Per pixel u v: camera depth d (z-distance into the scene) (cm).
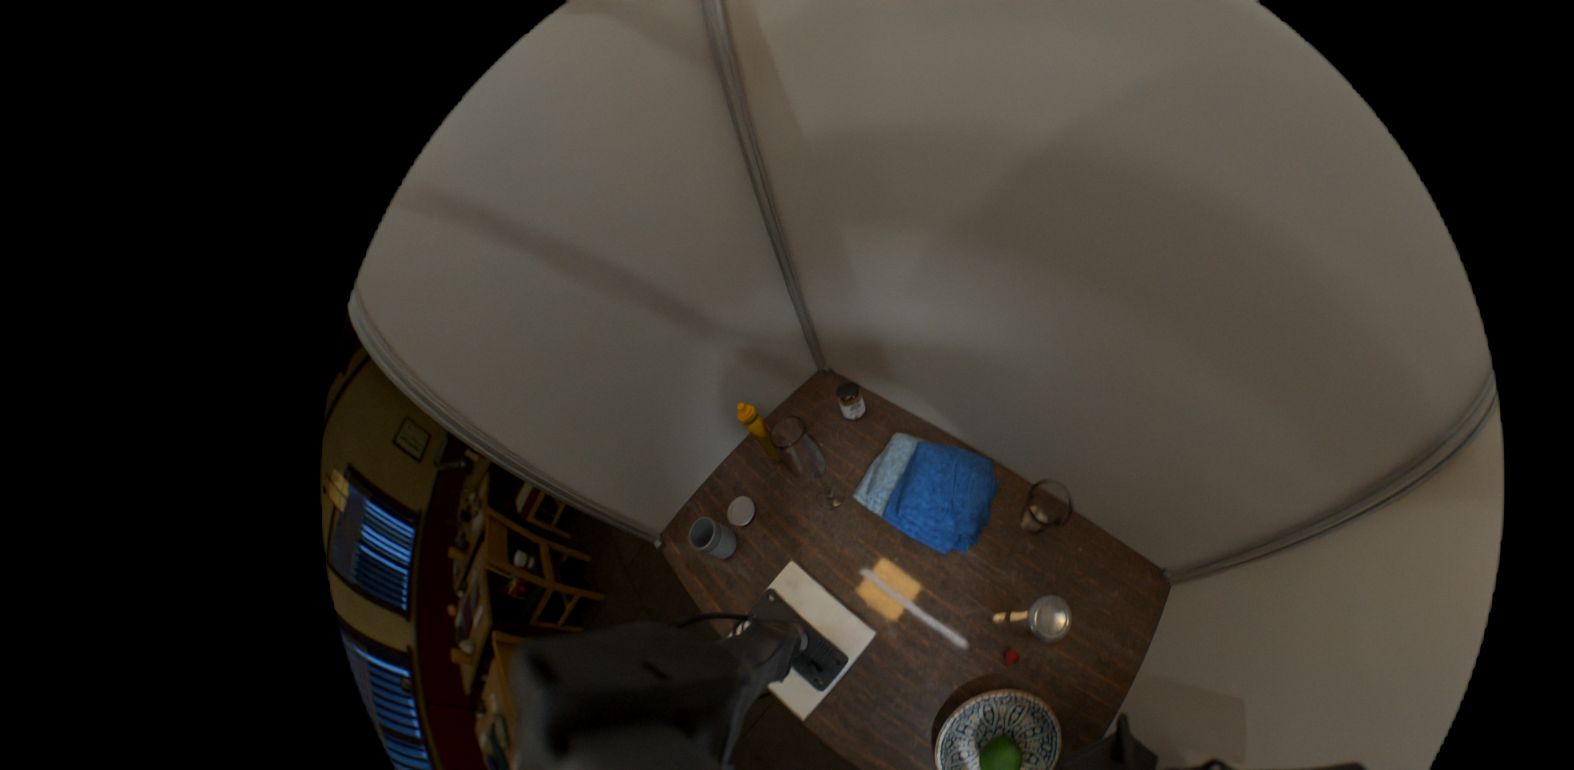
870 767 35.2
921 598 47.8
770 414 67.0
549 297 17.6
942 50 9.6
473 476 87.9
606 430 34.7
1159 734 24.8
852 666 43.1
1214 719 18.6
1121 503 42.8
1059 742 33.1
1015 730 36.6
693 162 21.8
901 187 24.7
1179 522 36.0
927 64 11.2
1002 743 31.9
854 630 44.4
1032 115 12.5
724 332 45.5
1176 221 13.1
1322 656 9.7
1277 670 14.4
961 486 51.2
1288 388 14.1
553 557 130.5
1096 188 15.2
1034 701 36.6
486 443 15.8
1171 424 27.3
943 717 38.9
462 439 12.0
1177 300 17.9
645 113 11.3
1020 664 41.9
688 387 45.3
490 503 82.2
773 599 45.9
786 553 52.0
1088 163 13.8
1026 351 34.5
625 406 36.1
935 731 37.9
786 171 28.5
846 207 30.5
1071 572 48.1
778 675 27.5
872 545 52.2
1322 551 15.0
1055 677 40.4
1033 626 34.8
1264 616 20.3
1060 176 16.1
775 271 46.1
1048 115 11.9
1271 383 15.4
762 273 44.3
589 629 110.3
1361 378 7.1
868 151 22.0
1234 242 10.8
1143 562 47.5
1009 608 46.2
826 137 21.8
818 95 16.7
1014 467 56.1
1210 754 15.6
